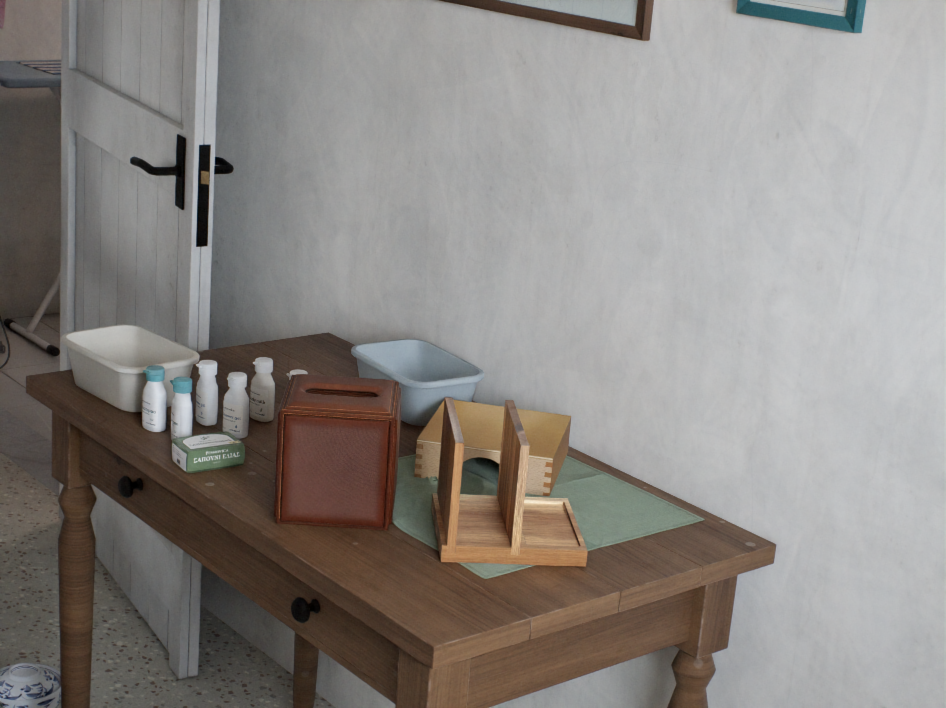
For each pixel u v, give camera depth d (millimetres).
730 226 2300
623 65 2422
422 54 2787
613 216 2479
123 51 3357
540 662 2125
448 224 2791
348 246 3030
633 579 2133
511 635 1989
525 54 2585
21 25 5314
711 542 2269
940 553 2096
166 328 3258
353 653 2133
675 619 2279
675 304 2402
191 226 3032
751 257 2278
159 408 2493
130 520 3504
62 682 2838
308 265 3141
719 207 2312
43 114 5447
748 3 2203
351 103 2964
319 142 3059
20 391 4891
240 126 3266
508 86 2626
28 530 3954
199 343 3109
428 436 2408
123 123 3333
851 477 2192
